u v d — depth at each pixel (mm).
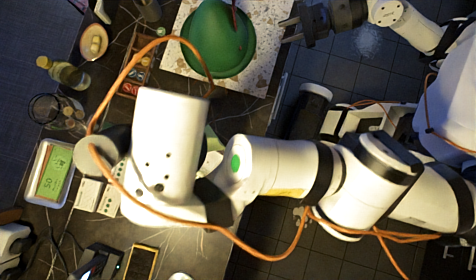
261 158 283
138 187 238
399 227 1713
